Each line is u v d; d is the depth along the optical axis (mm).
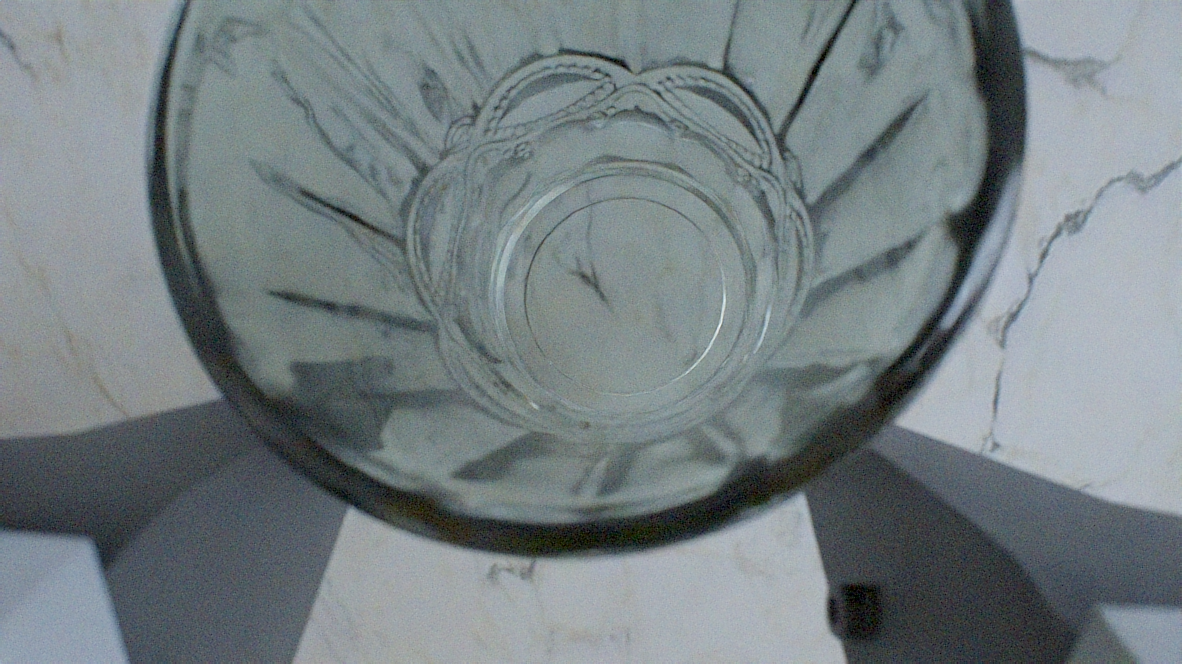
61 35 193
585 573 258
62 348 229
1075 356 223
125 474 53
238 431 66
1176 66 191
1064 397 229
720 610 264
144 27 192
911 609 63
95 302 223
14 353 230
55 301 223
